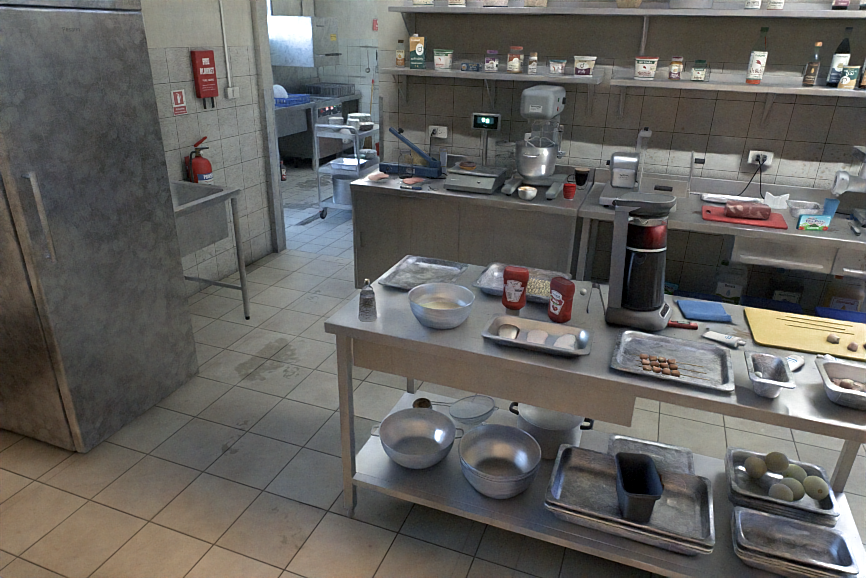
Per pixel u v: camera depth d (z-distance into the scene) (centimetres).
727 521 206.2
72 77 222.1
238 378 320.1
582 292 218.1
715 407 158.8
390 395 308.3
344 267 471.8
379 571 208.2
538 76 348.1
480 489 209.6
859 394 150.5
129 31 241.9
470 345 182.8
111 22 233.6
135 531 222.2
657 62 347.8
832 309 332.6
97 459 258.4
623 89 358.0
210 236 342.8
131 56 244.7
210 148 410.4
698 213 324.4
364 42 828.5
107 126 239.4
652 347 183.9
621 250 189.7
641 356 175.9
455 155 408.9
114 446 266.5
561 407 183.7
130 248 260.0
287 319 385.8
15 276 226.2
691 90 347.0
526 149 337.1
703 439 280.2
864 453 273.3
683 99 350.2
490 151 402.5
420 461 218.2
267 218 485.0
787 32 320.8
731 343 184.4
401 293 217.7
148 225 267.3
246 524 226.5
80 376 246.5
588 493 211.9
